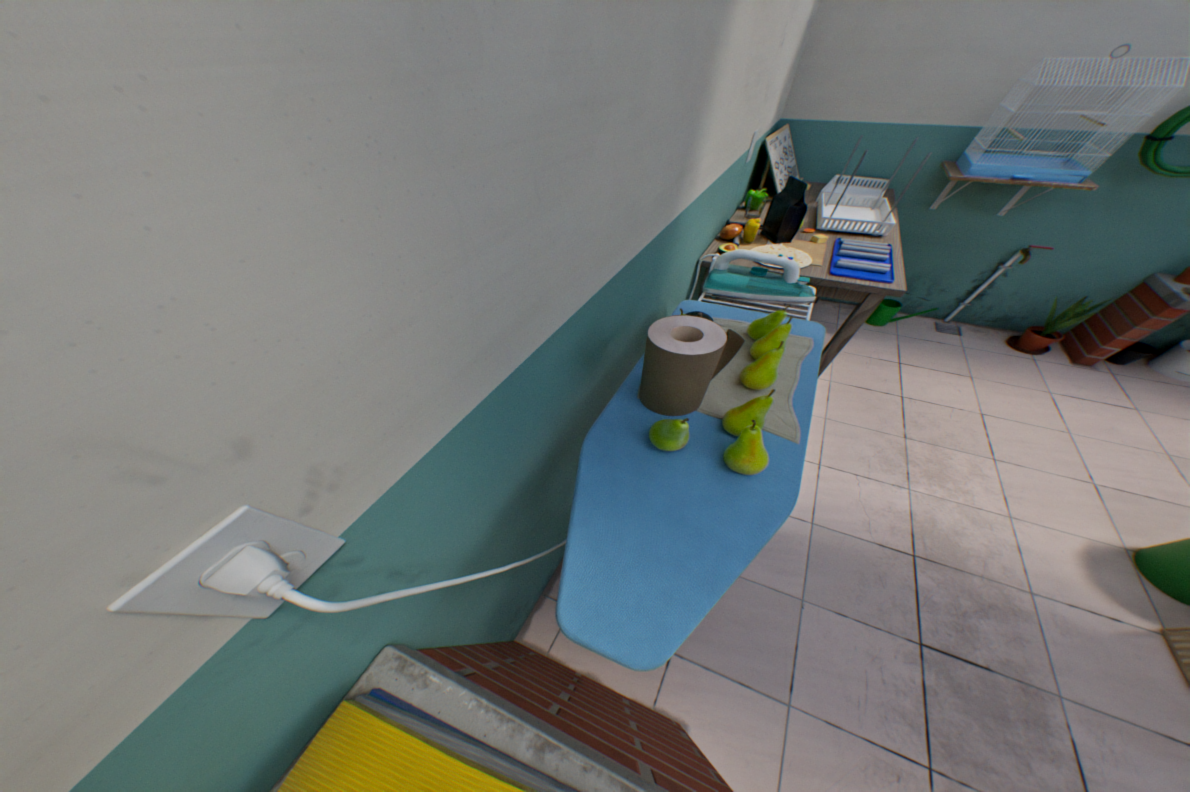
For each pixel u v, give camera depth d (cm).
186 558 20.6
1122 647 103.9
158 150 14.5
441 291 30.2
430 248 27.6
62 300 13.8
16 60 11.3
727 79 76.7
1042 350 199.2
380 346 27.1
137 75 13.4
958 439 157.4
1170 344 190.3
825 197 165.7
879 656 103.3
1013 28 131.7
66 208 13.1
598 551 50.6
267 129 17.0
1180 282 162.5
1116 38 125.7
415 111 22.7
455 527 48.4
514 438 53.7
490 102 27.2
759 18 79.8
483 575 43.5
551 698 59.0
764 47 93.8
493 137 28.7
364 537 33.7
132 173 14.1
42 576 16.3
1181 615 109.3
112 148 13.5
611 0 34.7
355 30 18.5
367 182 21.8
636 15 39.2
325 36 17.5
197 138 15.2
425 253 27.4
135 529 18.5
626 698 95.1
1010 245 181.8
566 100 34.6
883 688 98.3
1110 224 162.8
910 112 157.9
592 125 40.0
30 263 12.9
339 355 24.5
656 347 55.1
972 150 152.1
